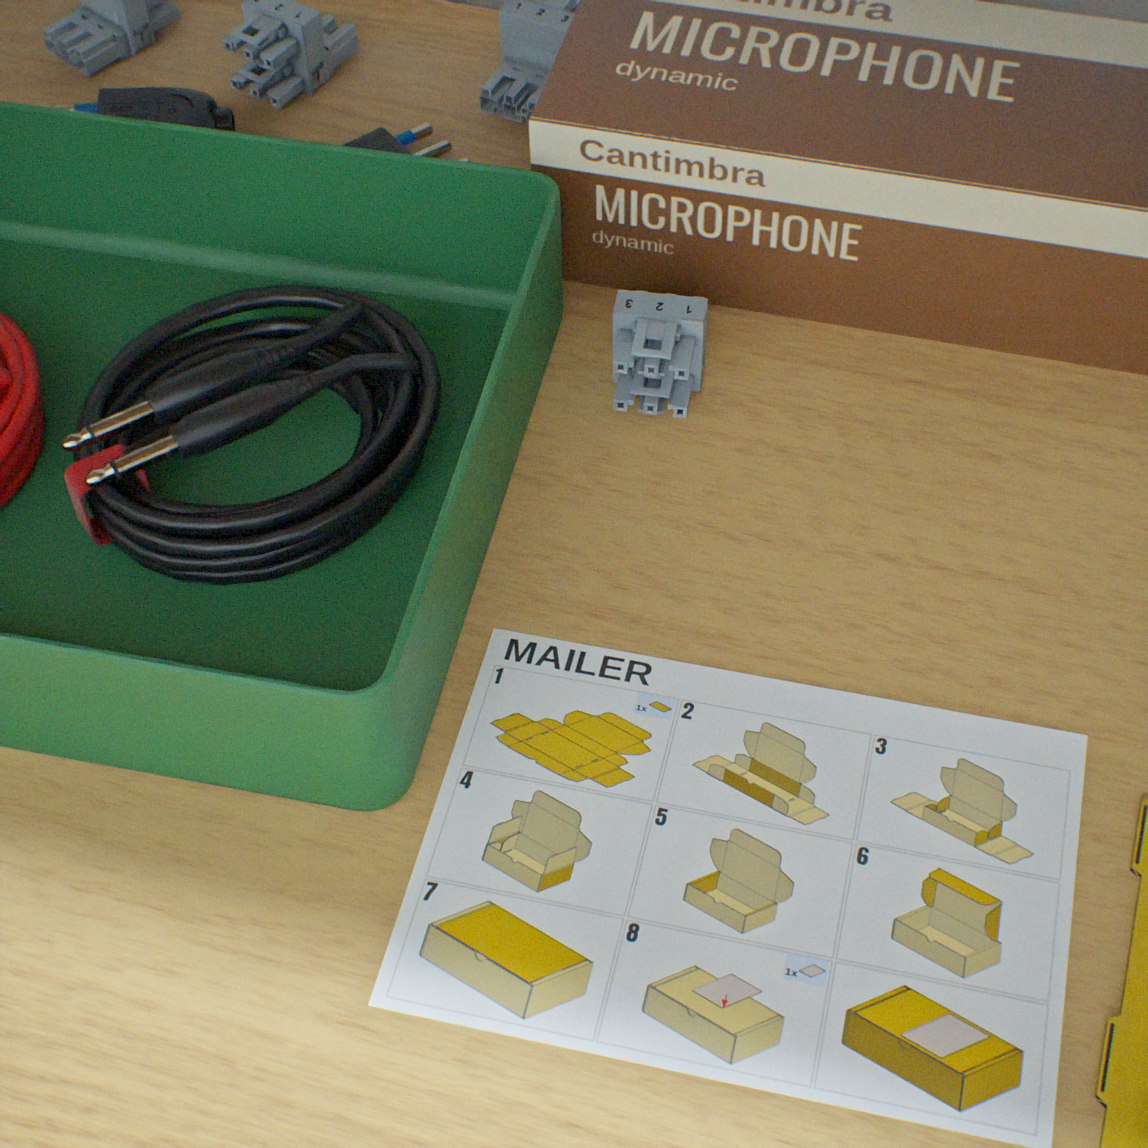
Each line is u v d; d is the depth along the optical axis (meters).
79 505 0.608
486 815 0.559
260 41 0.742
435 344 0.678
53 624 0.602
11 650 0.530
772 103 0.653
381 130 0.732
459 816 0.559
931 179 0.628
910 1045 0.512
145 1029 0.519
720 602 0.608
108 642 0.598
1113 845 0.551
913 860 0.548
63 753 0.567
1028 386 0.666
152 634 0.599
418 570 0.614
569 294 0.698
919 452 0.647
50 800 0.565
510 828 0.556
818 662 0.593
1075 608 0.604
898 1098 0.503
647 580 0.614
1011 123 0.645
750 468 0.643
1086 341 0.663
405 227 0.677
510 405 0.615
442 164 0.652
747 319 0.688
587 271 0.696
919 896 0.540
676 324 0.640
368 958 0.531
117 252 0.710
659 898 0.541
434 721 0.581
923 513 0.630
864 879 0.544
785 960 0.529
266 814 0.561
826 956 0.529
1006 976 0.525
